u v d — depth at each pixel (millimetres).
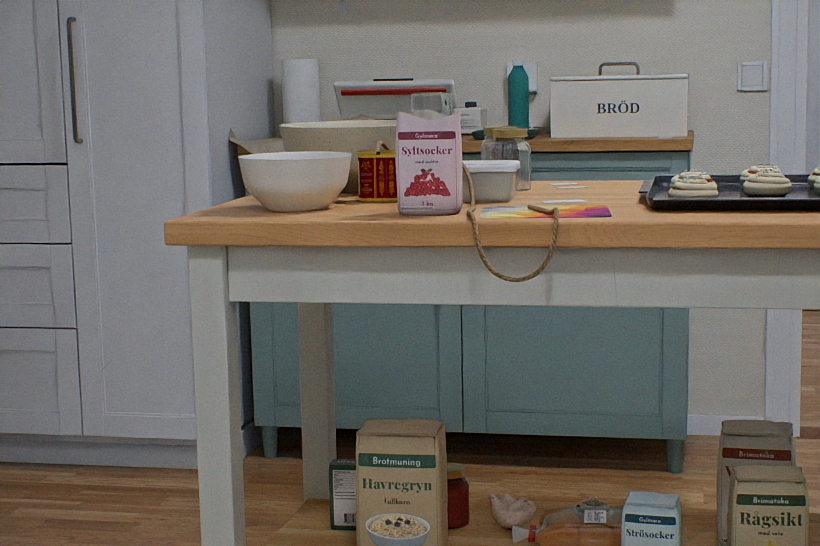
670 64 3993
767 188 2204
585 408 3745
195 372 2149
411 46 4136
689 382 4118
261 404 3925
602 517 2447
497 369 3778
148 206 3730
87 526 3421
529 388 3768
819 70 5938
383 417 3858
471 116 3940
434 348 3805
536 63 4034
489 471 3805
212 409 2153
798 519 2173
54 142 3751
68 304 3814
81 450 3950
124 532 3371
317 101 4088
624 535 2222
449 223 2007
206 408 2155
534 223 1982
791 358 4048
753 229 1921
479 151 3674
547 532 2410
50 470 3908
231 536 2178
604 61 4029
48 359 3857
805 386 4704
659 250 1996
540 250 2031
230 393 2153
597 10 4012
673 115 3669
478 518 2613
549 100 4078
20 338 3858
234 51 3870
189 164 3683
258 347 3901
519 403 3780
